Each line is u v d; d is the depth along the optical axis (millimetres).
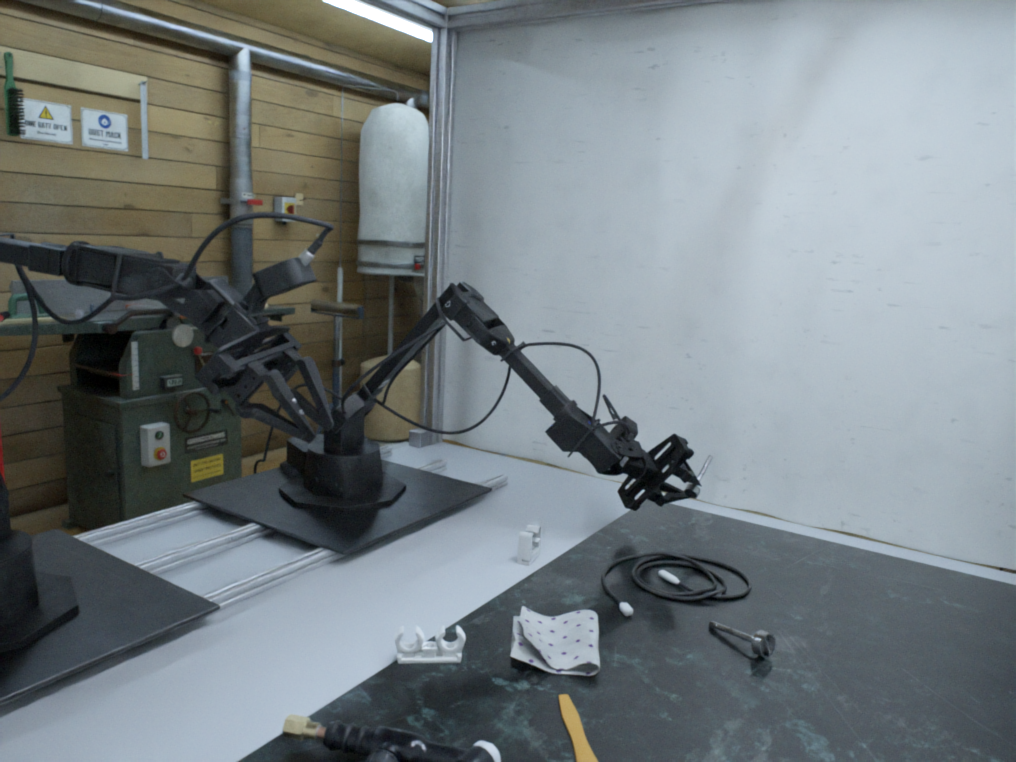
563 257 1598
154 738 726
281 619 960
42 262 764
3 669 777
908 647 967
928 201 1232
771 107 1333
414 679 845
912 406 1280
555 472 1626
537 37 1557
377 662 876
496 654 904
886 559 1246
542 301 1640
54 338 3162
